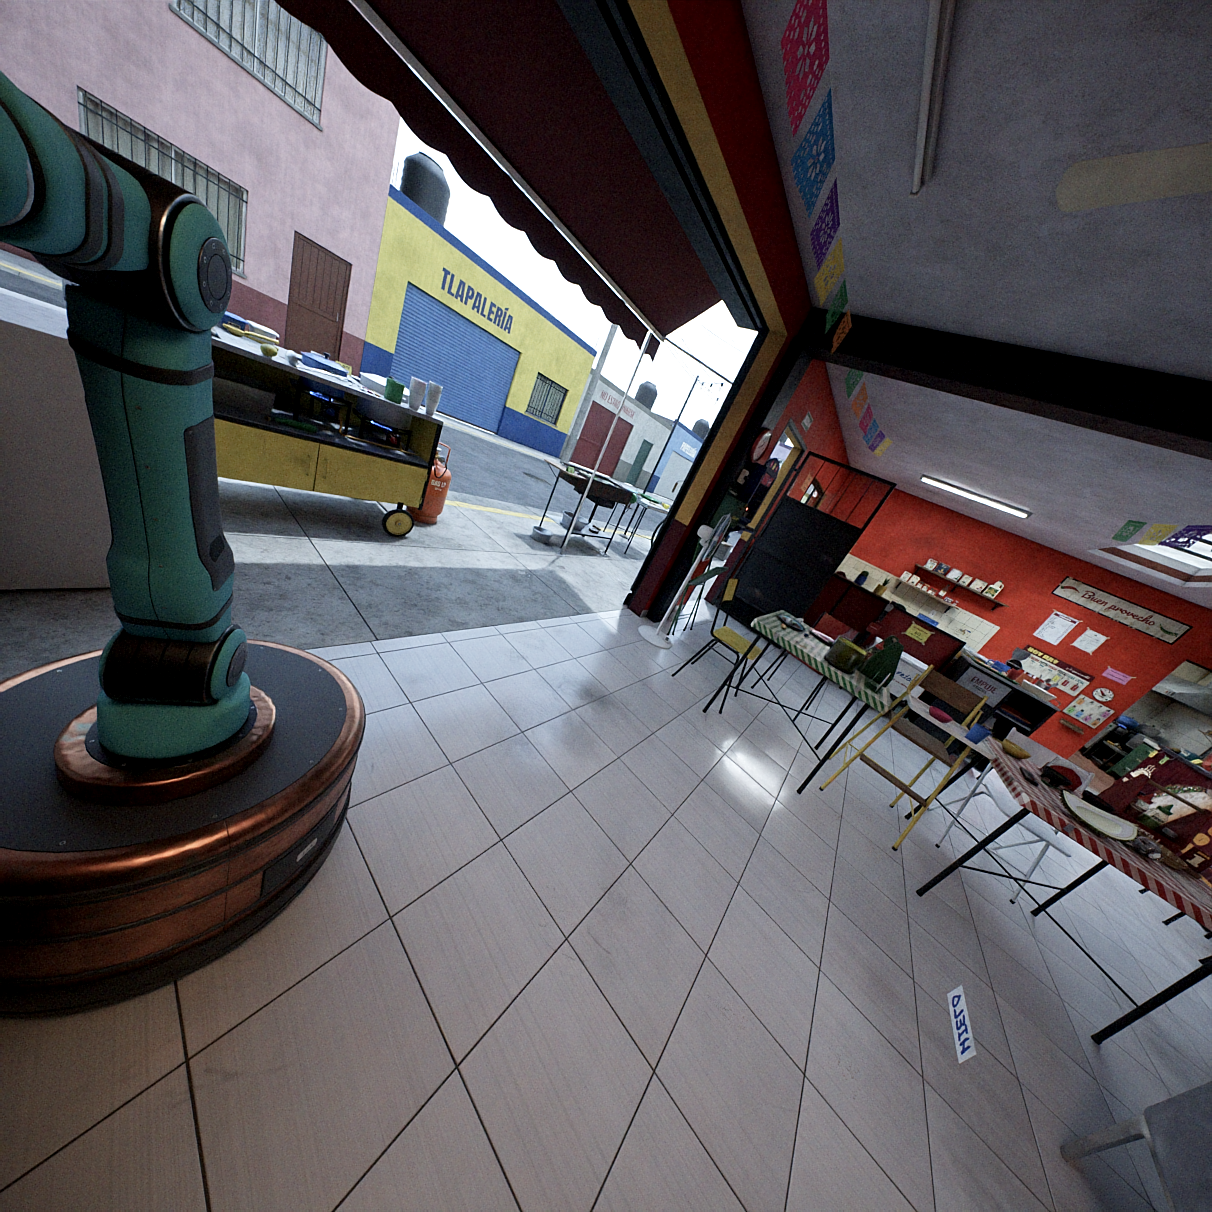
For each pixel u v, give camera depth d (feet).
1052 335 6.341
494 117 5.925
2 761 1.889
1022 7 3.257
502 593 8.934
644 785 5.608
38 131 0.752
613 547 17.861
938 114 4.201
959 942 5.629
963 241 5.517
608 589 12.427
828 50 3.586
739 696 9.696
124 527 1.524
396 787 4.043
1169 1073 5.214
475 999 2.918
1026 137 4.066
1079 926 7.365
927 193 5.114
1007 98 3.846
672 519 10.646
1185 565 14.435
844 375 11.259
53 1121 1.901
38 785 1.871
